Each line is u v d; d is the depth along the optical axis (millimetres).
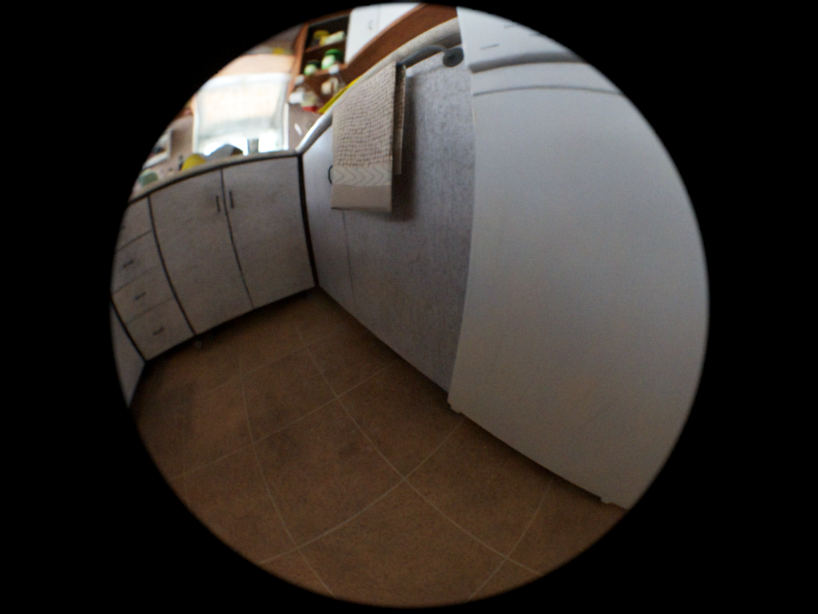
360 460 384
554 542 131
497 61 74
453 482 334
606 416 140
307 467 343
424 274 386
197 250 509
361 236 516
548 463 240
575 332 159
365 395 569
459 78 154
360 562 154
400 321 519
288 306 1053
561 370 185
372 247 493
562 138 92
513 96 96
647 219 66
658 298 76
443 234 314
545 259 161
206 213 483
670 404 61
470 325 280
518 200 156
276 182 672
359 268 592
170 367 476
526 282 188
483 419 350
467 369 326
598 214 102
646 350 93
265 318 932
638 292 93
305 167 693
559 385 192
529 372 226
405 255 408
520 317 210
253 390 522
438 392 583
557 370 190
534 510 226
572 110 69
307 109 770
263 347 726
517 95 93
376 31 284
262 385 549
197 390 440
